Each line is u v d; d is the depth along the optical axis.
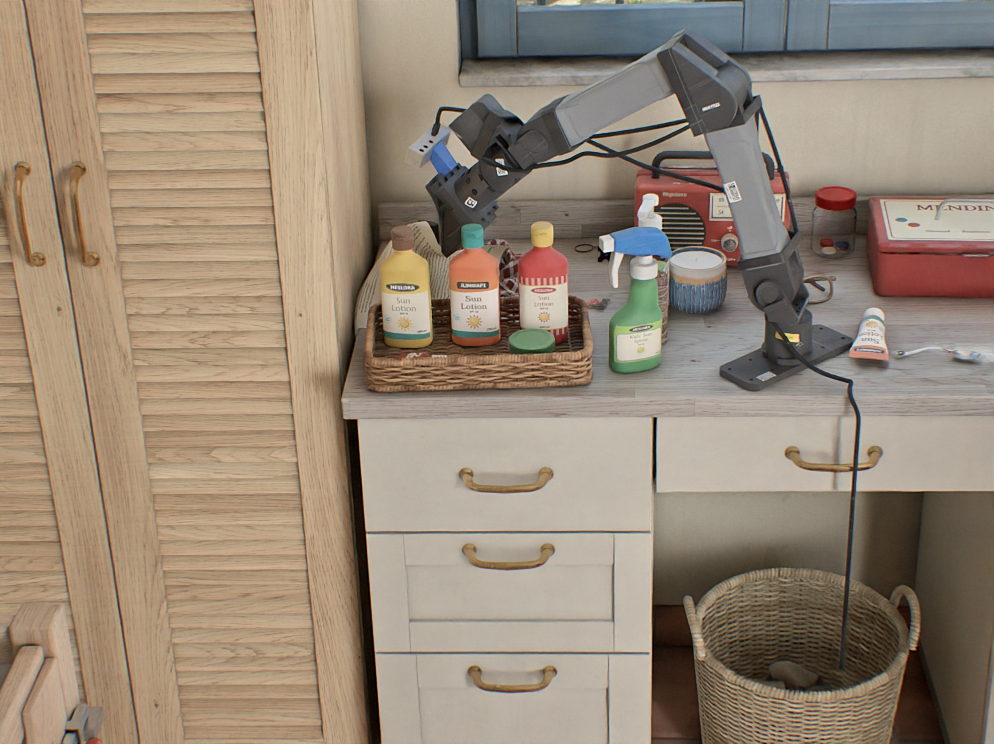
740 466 2.360
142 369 2.427
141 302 2.379
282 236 2.317
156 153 2.282
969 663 2.631
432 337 2.426
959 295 2.524
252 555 2.563
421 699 2.570
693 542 3.037
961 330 2.439
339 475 2.482
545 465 2.371
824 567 3.050
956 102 2.660
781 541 3.029
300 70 2.212
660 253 2.296
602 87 2.270
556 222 2.749
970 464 2.345
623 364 2.345
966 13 2.639
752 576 2.875
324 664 2.635
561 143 2.312
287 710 2.681
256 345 2.396
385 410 2.318
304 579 2.570
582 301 2.443
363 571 2.637
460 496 2.399
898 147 2.696
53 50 2.213
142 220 2.318
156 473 2.497
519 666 2.526
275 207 2.299
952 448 2.335
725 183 2.267
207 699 2.686
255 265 2.347
